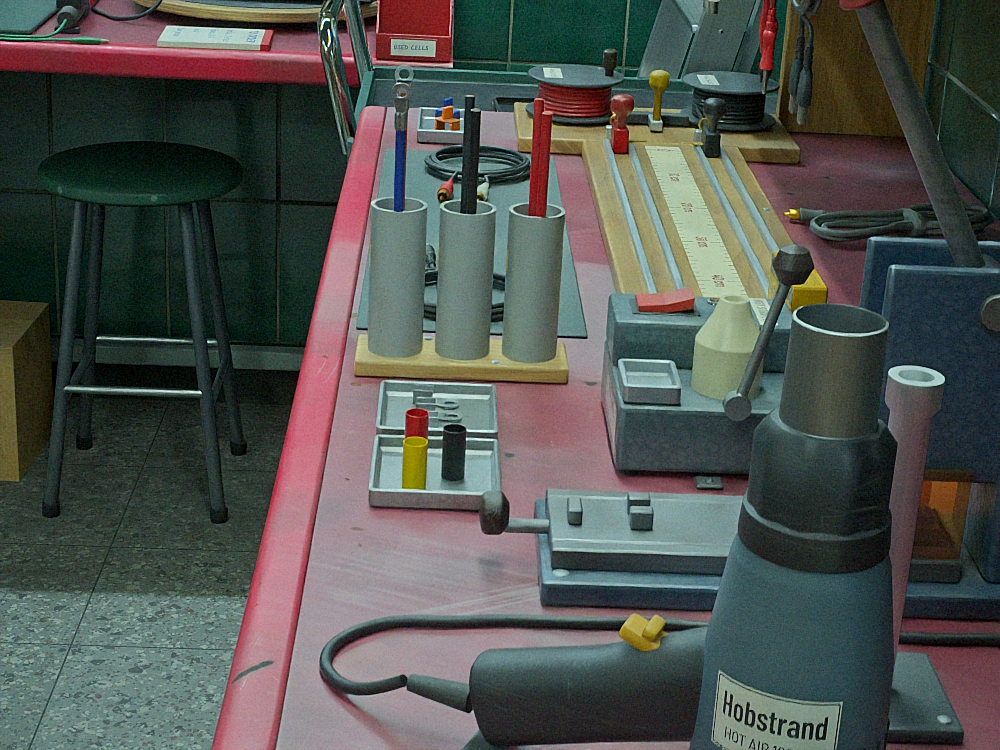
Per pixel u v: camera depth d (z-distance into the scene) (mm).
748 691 677
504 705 750
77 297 2761
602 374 1145
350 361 1202
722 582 694
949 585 910
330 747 770
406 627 871
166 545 2776
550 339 1182
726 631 685
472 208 1144
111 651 2472
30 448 3016
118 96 3111
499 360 1184
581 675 733
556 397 1160
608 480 1043
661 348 1087
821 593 660
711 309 1108
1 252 3210
